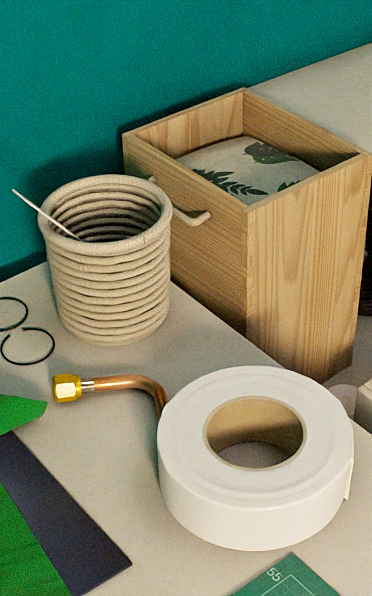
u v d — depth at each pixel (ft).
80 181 2.991
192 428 2.465
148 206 2.994
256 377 2.605
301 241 3.161
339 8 3.907
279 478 2.317
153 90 3.496
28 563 2.328
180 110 3.633
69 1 3.063
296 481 2.307
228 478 2.324
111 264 2.761
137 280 2.834
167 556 2.355
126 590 2.277
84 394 2.825
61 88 3.227
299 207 3.063
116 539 2.402
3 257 3.440
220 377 2.611
